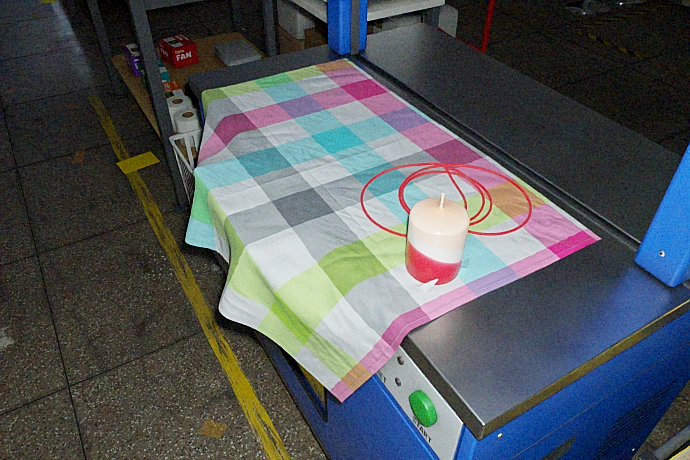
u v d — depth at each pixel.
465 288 0.662
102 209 2.032
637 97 2.713
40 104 2.650
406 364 0.653
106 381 1.470
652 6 3.717
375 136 0.929
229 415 1.394
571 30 3.385
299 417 1.390
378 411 0.810
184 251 1.859
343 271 0.686
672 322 0.707
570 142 0.918
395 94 1.046
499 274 0.680
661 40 3.265
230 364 1.511
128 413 1.398
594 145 0.911
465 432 0.587
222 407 1.411
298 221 0.755
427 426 0.636
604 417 0.823
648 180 0.835
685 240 0.621
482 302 0.647
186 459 1.306
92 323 1.621
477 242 0.725
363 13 1.147
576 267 0.692
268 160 0.871
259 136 0.930
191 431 1.361
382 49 1.212
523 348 0.596
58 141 2.393
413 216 0.630
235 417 1.390
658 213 0.641
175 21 3.493
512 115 0.988
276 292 0.706
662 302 0.647
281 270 0.705
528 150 0.899
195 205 0.851
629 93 2.745
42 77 2.875
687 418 1.389
